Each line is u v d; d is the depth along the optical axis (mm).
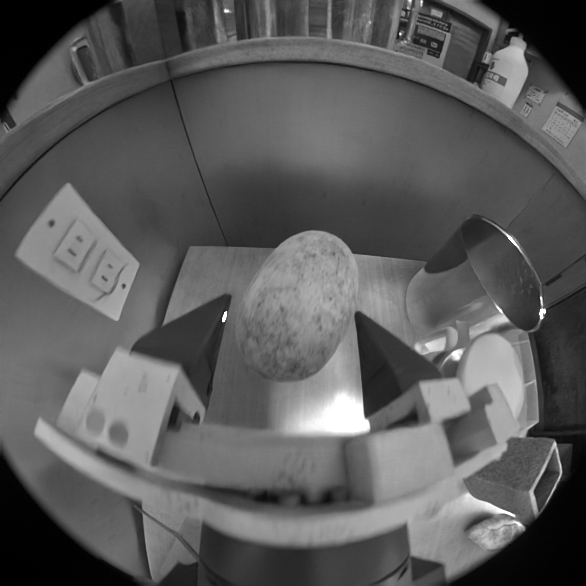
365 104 183
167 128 181
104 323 137
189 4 77
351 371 201
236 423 173
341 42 105
